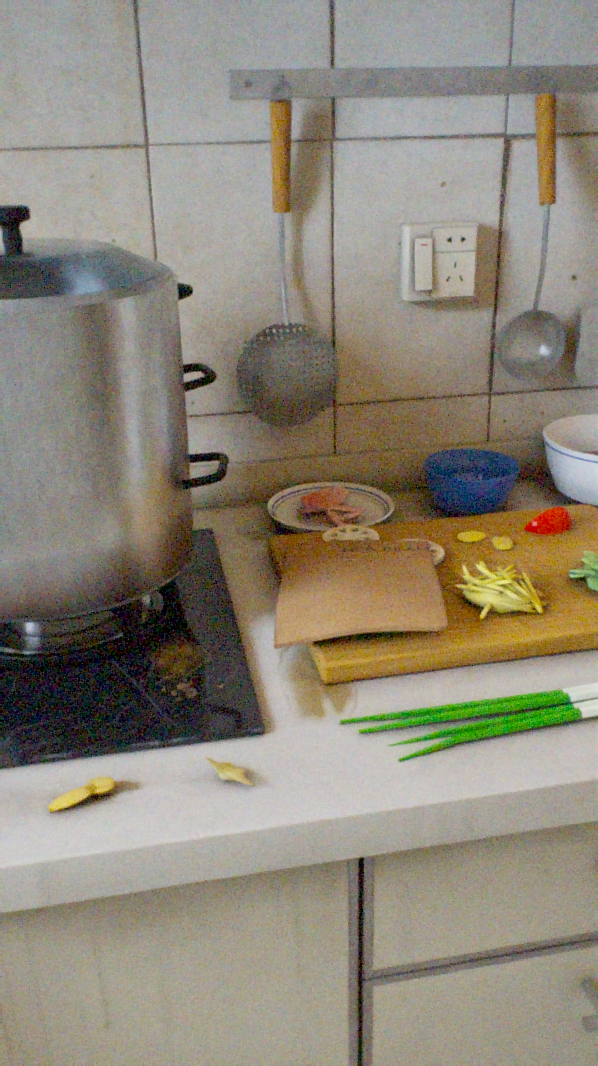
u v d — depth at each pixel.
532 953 0.782
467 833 0.664
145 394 0.740
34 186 0.994
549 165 1.040
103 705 0.751
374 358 1.139
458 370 1.166
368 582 0.851
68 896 0.619
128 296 0.700
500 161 1.075
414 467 1.188
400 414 1.174
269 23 0.975
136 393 0.732
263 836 0.630
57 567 0.743
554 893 0.760
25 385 0.680
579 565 0.932
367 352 1.135
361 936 0.749
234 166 1.023
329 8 0.980
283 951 0.729
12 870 0.602
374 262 1.093
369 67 1.010
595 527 1.016
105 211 1.017
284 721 0.737
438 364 1.158
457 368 1.165
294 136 1.023
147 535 0.780
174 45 0.966
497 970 0.784
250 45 0.980
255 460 1.157
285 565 0.934
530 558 0.949
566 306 1.159
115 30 0.951
